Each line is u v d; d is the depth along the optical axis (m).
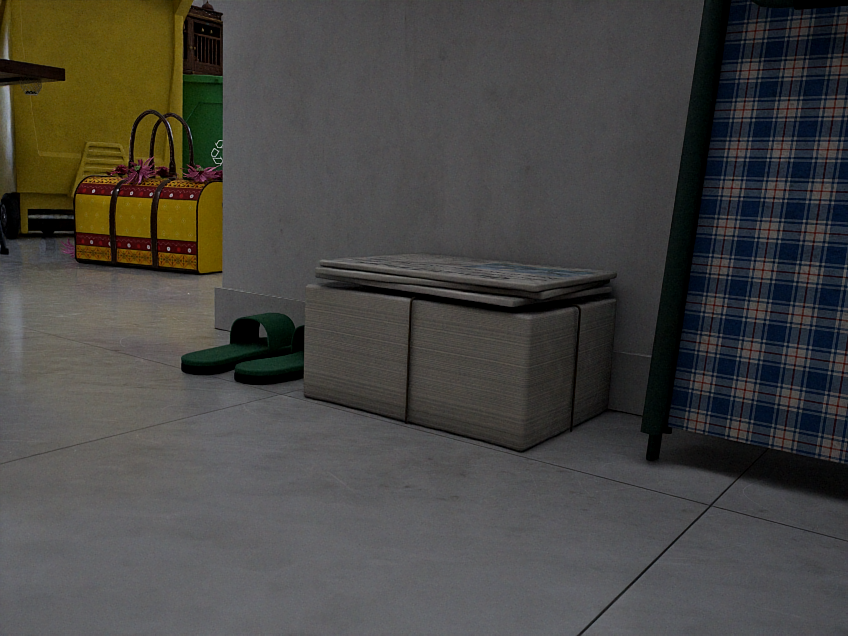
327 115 1.380
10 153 3.497
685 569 0.644
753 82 0.858
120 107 3.702
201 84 4.358
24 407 1.009
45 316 1.655
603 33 1.076
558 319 0.943
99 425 0.949
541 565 0.640
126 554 0.628
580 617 0.564
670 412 0.888
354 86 1.338
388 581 0.603
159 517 0.699
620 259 1.096
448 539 0.681
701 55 0.872
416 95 1.266
